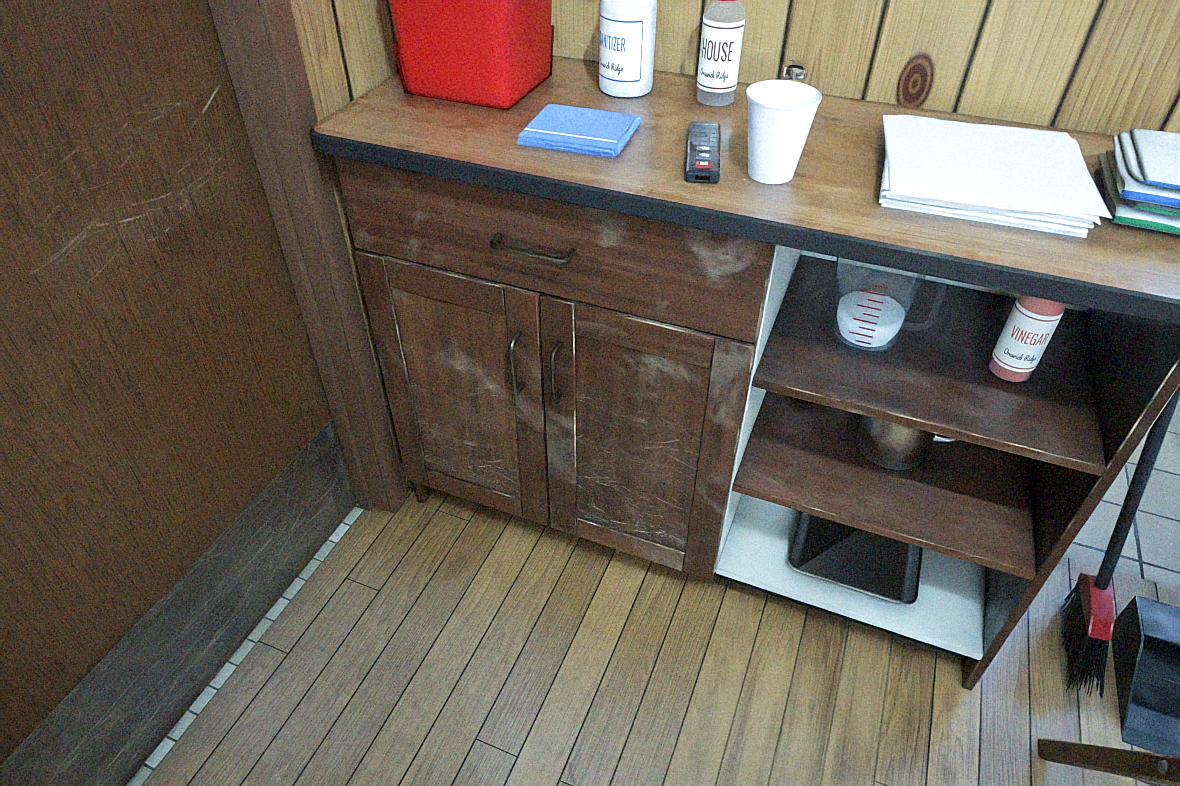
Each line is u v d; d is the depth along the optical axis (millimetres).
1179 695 1430
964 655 1482
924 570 1499
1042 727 1388
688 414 1252
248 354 1308
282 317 1363
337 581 1616
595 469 1429
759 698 1428
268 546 1491
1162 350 967
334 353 1464
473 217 1168
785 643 1512
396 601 1580
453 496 1791
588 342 1239
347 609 1566
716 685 1446
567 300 1203
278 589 1557
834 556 1522
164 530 1233
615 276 1134
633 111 1208
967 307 1320
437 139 1128
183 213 1111
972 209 947
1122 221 929
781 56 1260
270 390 1383
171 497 1228
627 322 1175
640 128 1159
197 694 1409
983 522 1280
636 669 1470
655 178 1037
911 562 1504
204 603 1363
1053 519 1196
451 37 1154
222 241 1192
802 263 1423
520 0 1129
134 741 1289
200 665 1395
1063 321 1290
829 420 1462
